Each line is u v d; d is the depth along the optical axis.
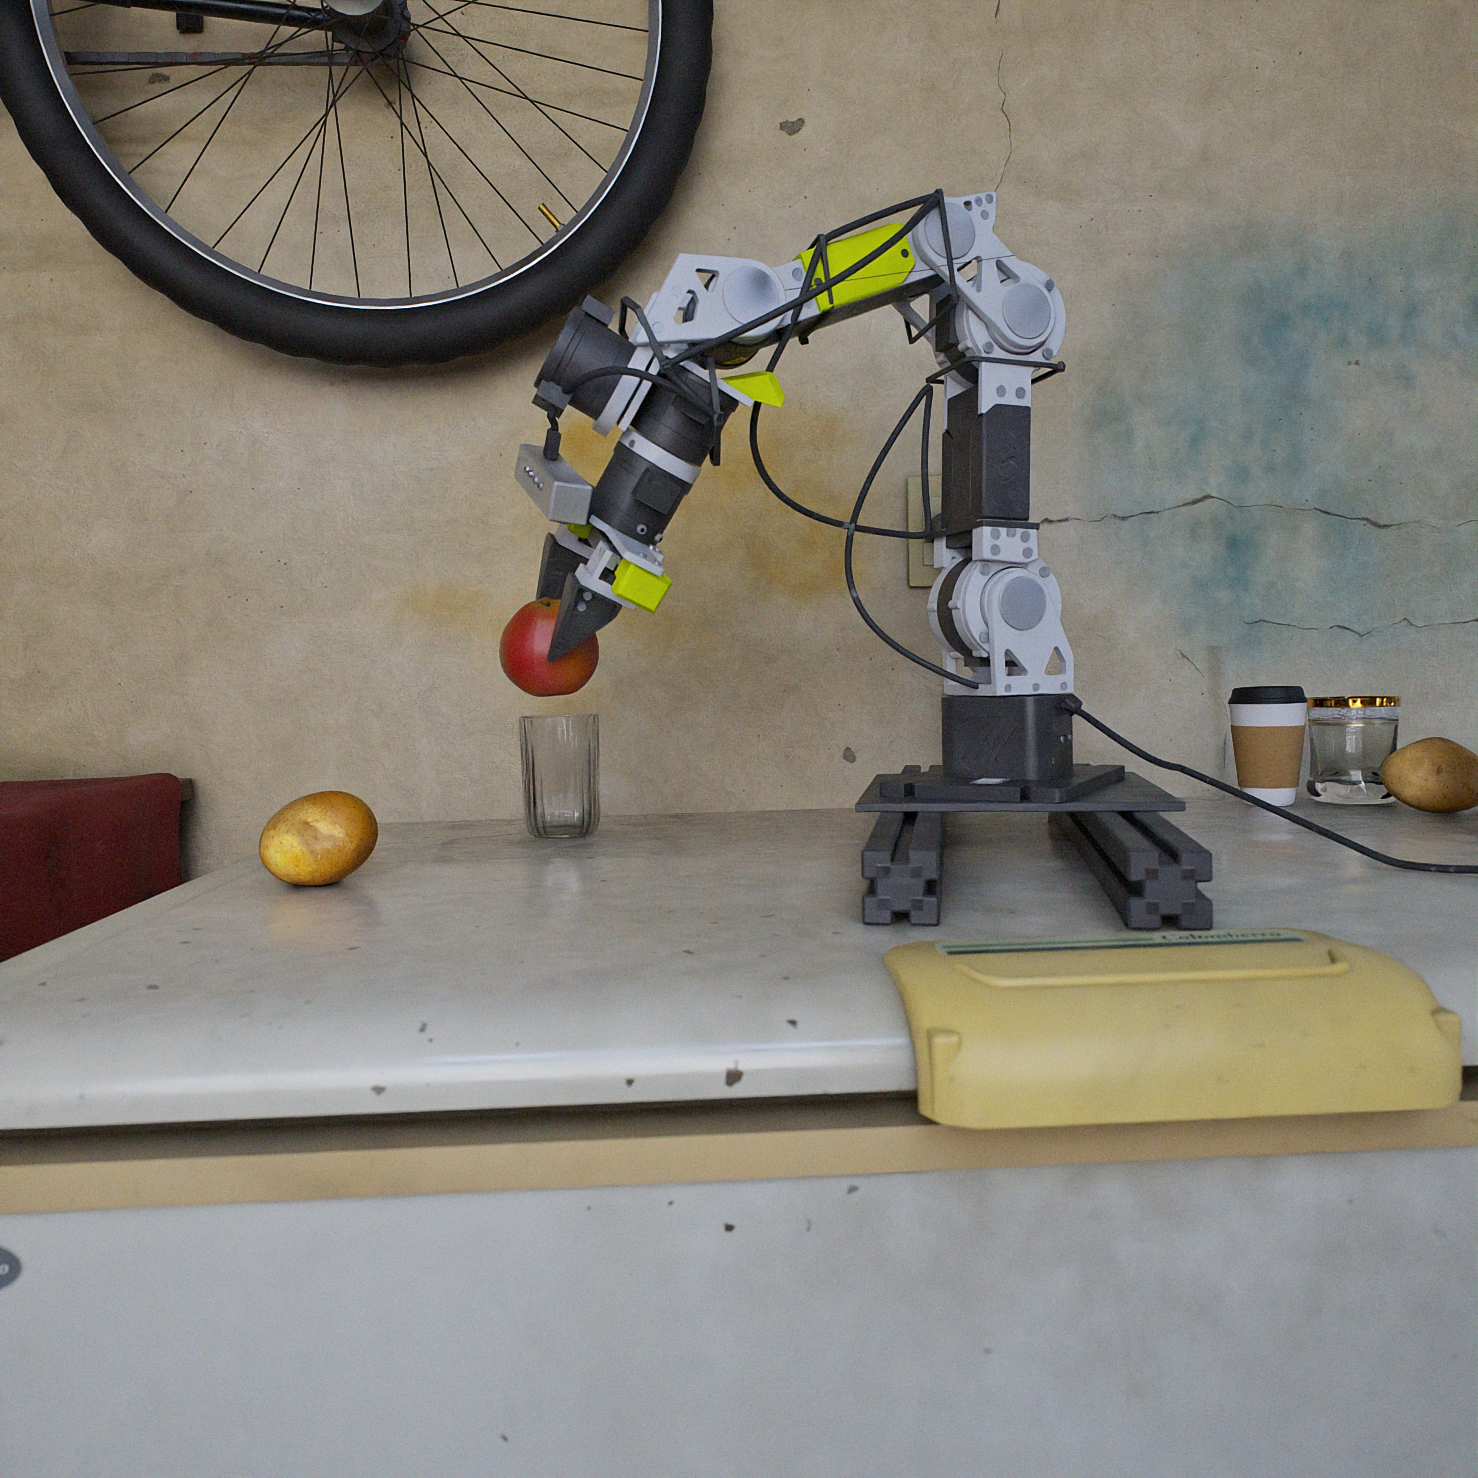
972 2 1.180
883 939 0.557
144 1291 0.450
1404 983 0.455
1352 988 0.452
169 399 1.164
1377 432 1.222
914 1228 0.463
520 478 0.740
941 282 0.798
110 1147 0.448
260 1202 0.450
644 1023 0.461
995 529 0.764
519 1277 0.456
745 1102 0.473
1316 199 1.206
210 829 1.187
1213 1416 0.472
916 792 0.757
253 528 1.174
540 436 1.182
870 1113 0.461
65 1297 0.448
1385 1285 0.473
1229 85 1.196
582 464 1.185
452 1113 0.468
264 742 1.185
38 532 1.164
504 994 0.483
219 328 1.162
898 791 0.764
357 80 1.157
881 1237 0.462
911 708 1.214
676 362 0.687
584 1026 0.459
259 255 1.161
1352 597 1.229
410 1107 0.446
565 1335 0.458
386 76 1.158
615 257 1.089
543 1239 0.456
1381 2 1.199
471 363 1.175
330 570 1.179
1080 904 0.624
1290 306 1.211
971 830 0.913
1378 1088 0.430
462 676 1.191
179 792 1.121
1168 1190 0.467
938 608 0.803
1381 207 1.210
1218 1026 0.434
